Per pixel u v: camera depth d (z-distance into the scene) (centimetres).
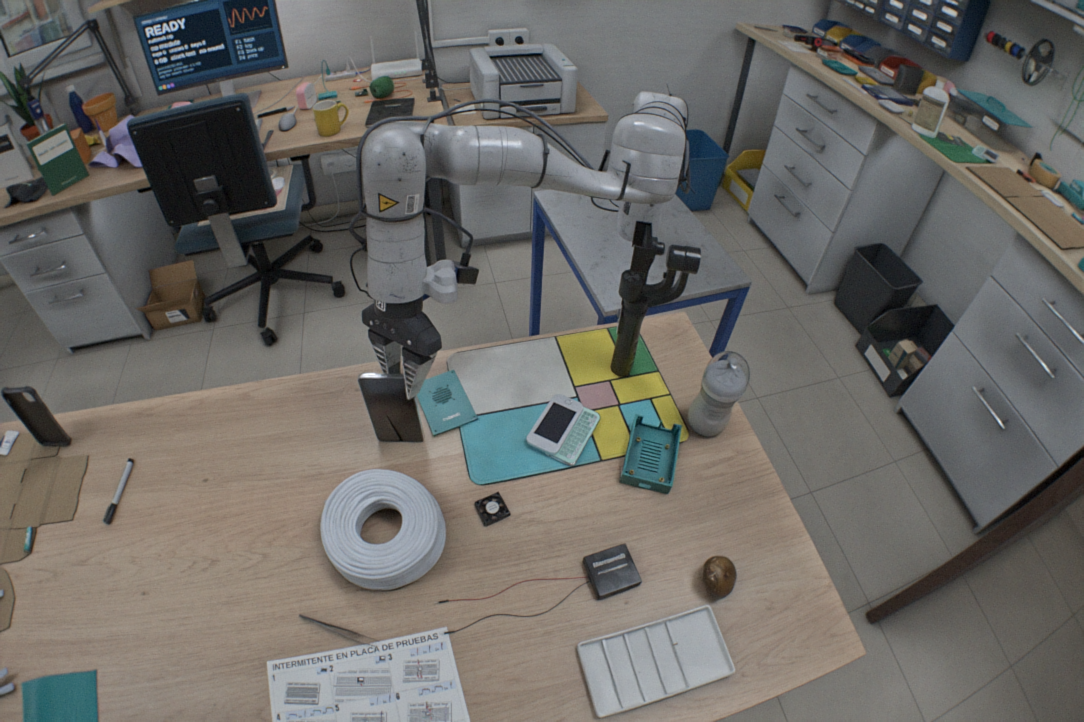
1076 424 105.6
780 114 214.7
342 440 86.0
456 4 200.2
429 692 60.4
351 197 255.4
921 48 181.9
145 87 188.2
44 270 159.7
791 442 173.0
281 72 202.5
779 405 183.7
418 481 81.4
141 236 203.9
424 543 68.9
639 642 64.7
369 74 201.9
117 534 71.8
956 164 133.4
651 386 94.0
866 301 200.2
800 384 190.2
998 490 133.4
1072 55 118.2
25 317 211.9
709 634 65.0
